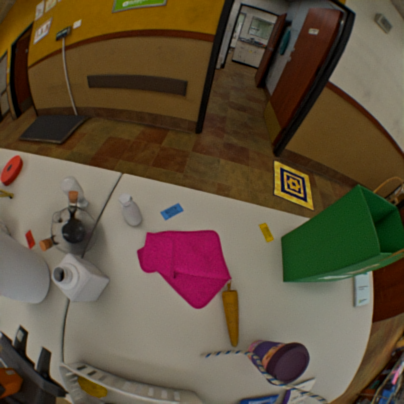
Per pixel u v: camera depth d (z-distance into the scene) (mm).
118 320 233
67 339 174
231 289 307
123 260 295
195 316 267
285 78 1639
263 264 347
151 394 154
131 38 872
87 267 214
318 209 1502
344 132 1290
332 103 1095
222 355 231
